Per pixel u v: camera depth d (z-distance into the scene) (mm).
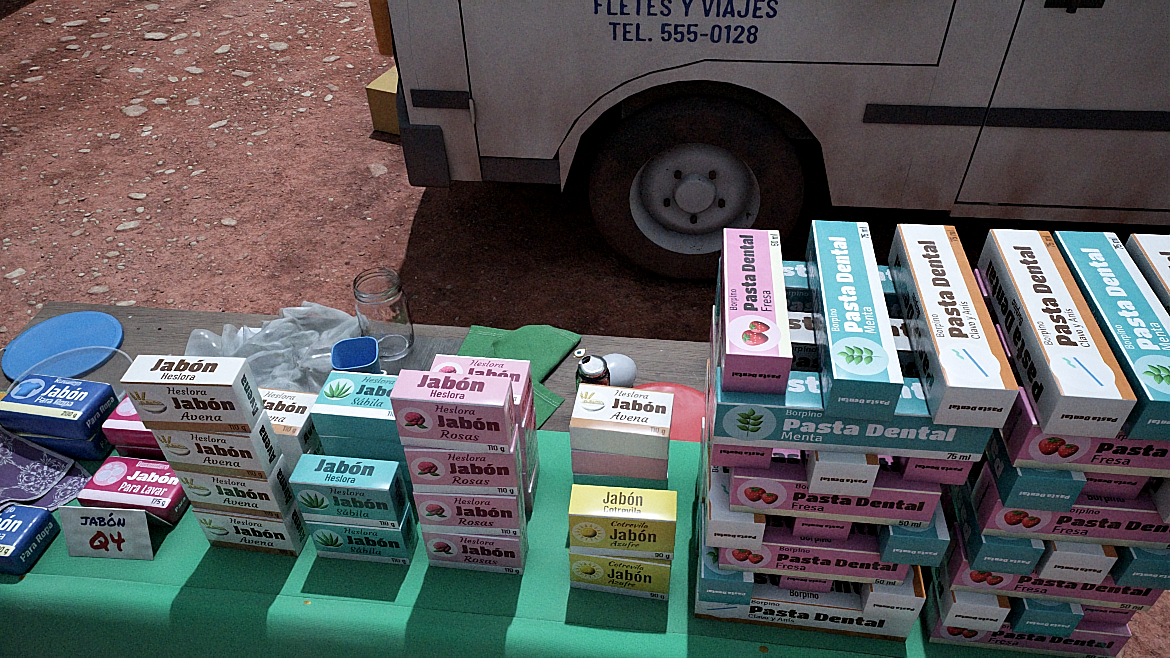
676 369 1293
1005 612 688
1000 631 723
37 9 4597
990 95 2124
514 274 2741
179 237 2937
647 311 2588
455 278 2727
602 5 2089
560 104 2278
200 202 3108
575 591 793
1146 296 601
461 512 753
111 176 3262
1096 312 594
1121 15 1968
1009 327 617
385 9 2208
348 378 832
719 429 599
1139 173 2223
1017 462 586
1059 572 646
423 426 683
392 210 3041
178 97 3765
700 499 786
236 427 714
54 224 3014
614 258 2798
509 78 2245
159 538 849
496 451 693
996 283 646
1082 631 709
